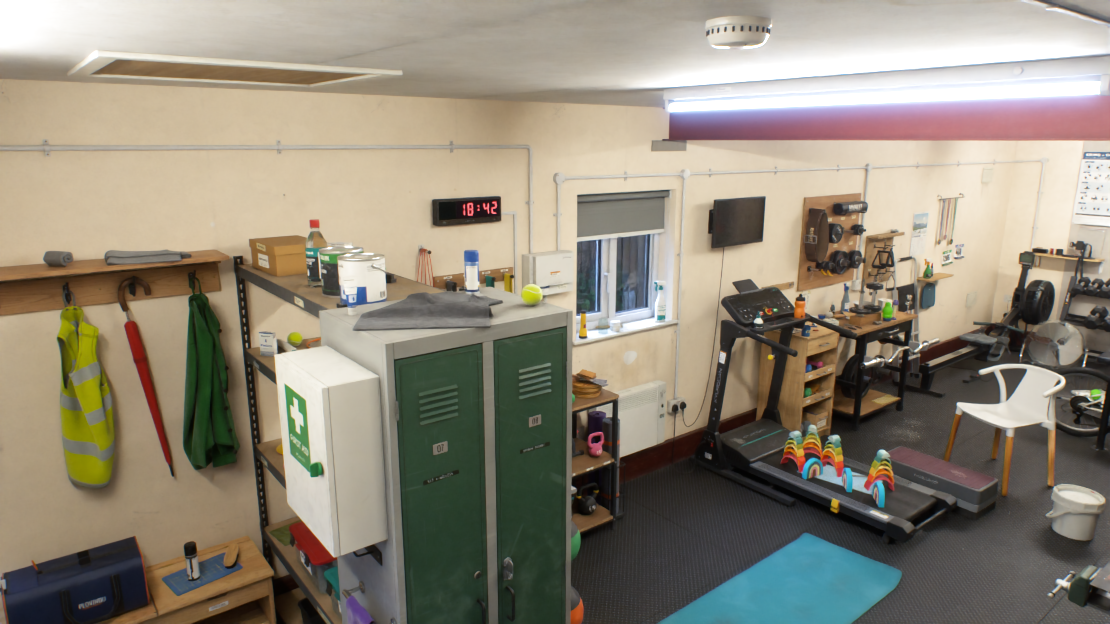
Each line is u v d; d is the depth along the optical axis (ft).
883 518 13.823
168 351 10.038
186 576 9.986
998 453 17.861
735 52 5.731
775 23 4.321
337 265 8.006
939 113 10.981
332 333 6.761
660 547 13.688
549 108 13.296
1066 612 11.825
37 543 9.473
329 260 8.004
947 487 15.057
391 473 6.108
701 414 17.743
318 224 8.577
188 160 9.768
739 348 18.225
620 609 11.872
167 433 10.220
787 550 13.546
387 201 11.652
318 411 5.864
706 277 16.930
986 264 26.751
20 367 9.019
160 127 9.495
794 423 18.043
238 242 10.353
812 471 15.475
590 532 14.207
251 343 10.719
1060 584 7.348
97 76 7.499
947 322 25.555
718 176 16.554
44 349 9.141
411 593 6.440
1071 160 25.237
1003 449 18.095
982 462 17.357
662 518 14.741
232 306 10.458
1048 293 25.397
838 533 14.192
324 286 8.125
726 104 8.917
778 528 14.370
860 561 13.073
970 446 18.268
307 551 9.540
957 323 26.094
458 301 6.789
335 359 6.482
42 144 8.757
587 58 6.173
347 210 11.266
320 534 6.279
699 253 16.623
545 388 6.992
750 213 16.841
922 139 11.029
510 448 6.854
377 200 11.543
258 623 10.414
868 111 11.846
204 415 9.905
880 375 20.667
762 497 15.621
